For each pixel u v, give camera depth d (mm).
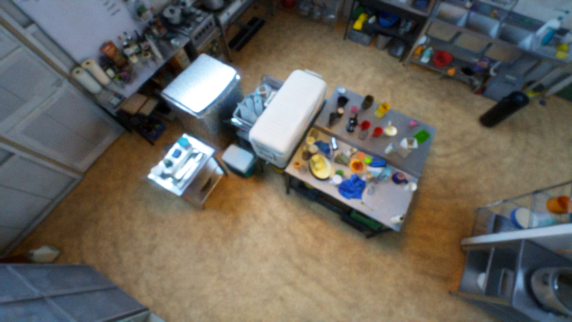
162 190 3286
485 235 2734
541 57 3122
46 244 2997
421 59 4001
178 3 3313
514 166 3469
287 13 4736
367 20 4046
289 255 2969
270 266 2918
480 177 3398
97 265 2907
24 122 2527
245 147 3557
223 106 2899
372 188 2232
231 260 2941
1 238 2831
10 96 2335
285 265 2924
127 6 2808
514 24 3354
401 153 2506
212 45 3653
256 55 4287
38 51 2304
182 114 2997
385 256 2973
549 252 2178
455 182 3365
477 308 2760
